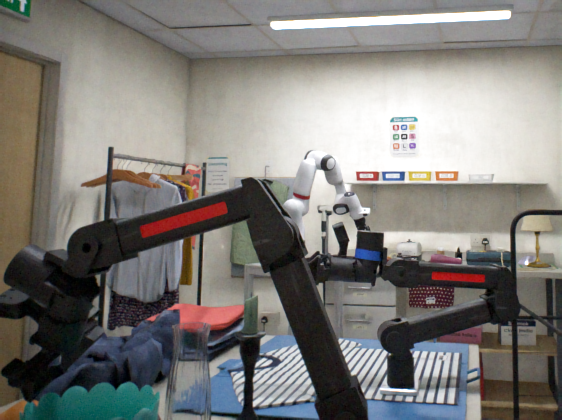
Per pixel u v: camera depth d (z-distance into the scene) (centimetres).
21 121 305.8
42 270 79.5
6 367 80.0
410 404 121.5
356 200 378.5
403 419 112.9
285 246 79.0
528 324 369.7
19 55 301.7
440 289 353.5
